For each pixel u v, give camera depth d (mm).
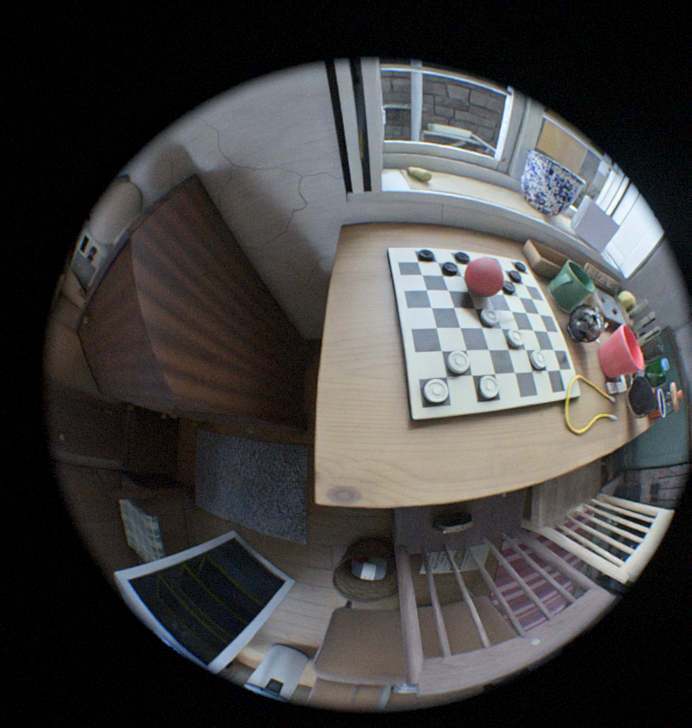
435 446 233
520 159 206
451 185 306
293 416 824
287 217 349
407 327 267
